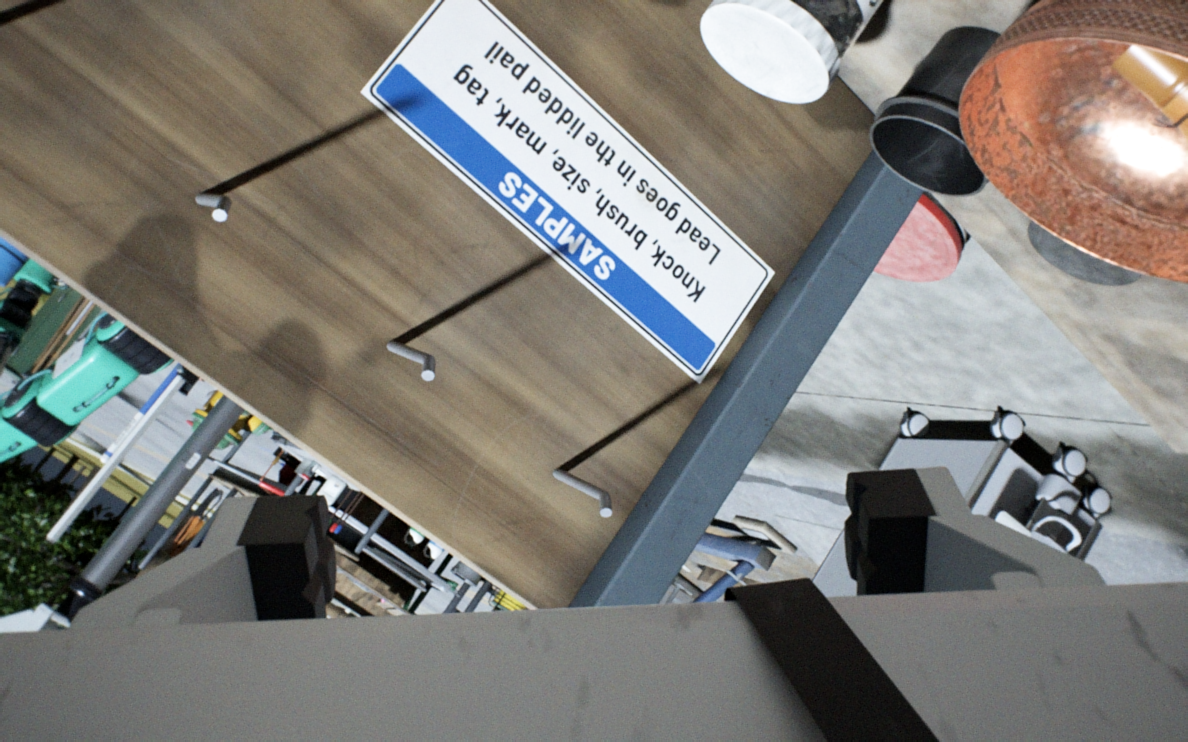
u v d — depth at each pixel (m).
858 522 0.203
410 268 0.820
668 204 0.908
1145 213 0.801
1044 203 0.805
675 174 0.911
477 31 0.836
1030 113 0.795
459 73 0.831
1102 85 0.787
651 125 0.900
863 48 0.932
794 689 0.142
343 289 0.799
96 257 0.731
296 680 0.147
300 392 0.788
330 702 0.144
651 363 0.906
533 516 0.866
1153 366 1.088
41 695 0.147
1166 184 0.798
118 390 2.652
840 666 0.140
